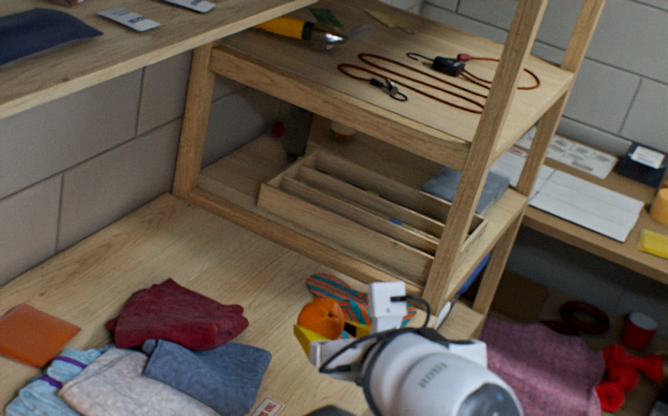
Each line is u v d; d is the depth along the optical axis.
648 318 3.005
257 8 1.490
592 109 2.965
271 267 1.872
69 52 1.187
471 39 2.277
